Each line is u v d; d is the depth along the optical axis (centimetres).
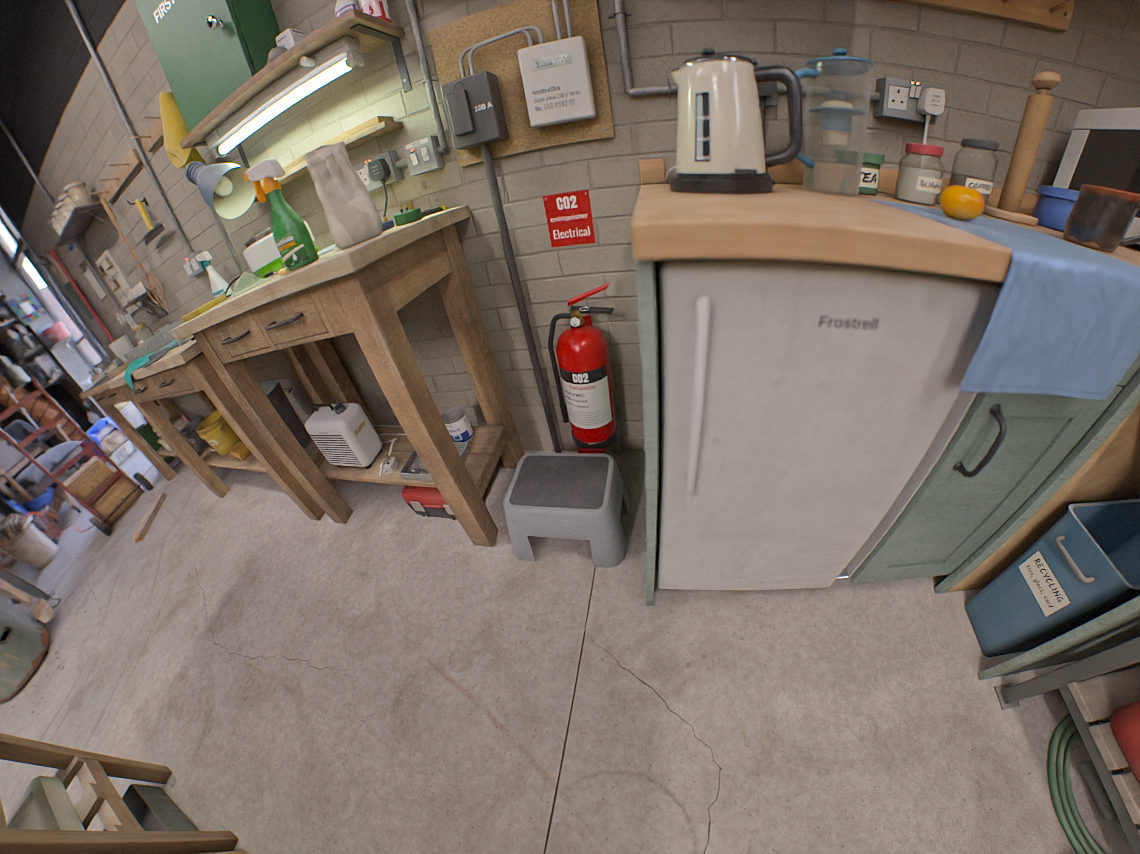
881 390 41.3
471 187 81.1
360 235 58.1
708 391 47.3
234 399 92.6
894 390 40.7
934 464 48.0
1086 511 38.8
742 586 82.7
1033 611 44.2
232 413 92.0
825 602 80.2
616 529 96.0
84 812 25.7
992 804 33.5
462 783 60.2
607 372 100.3
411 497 117.4
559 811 54.9
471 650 86.3
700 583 84.0
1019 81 34.5
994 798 34.0
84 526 149.7
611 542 95.9
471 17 50.8
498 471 137.9
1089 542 34.2
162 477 180.3
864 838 38.6
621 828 50.9
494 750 66.1
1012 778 35.0
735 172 45.2
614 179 75.8
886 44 40.8
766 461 53.8
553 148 72.5
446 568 107.3
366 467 115.5
